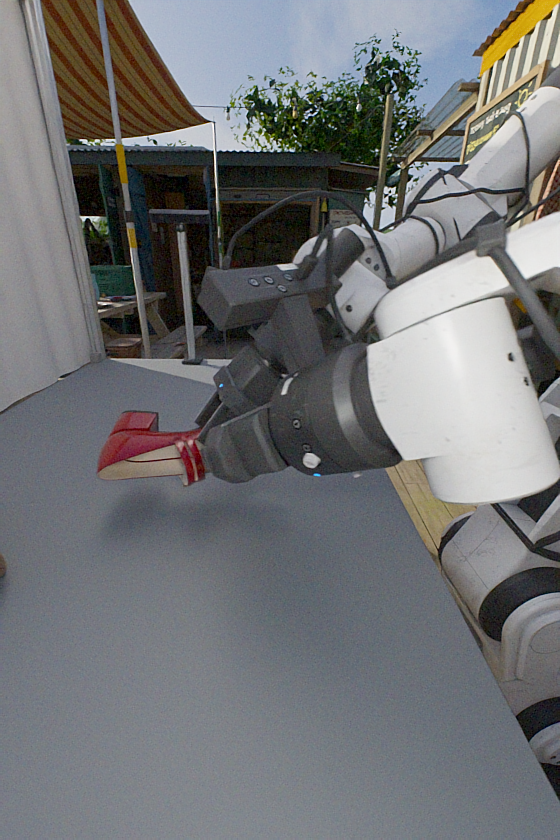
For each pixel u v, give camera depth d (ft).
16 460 2.052
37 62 2.974
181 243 3.488
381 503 1.730
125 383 3.303
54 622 1.152
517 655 1.609
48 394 3.022
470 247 0.532
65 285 3.508
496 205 1.726
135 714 0.924
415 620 1.172
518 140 1.637
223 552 1.432
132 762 0.836
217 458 0.987
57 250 3.374
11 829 0.737
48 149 3.204
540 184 5.497
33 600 1.224
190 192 21.382
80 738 0.876
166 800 0.778
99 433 2.373
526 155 1.637
